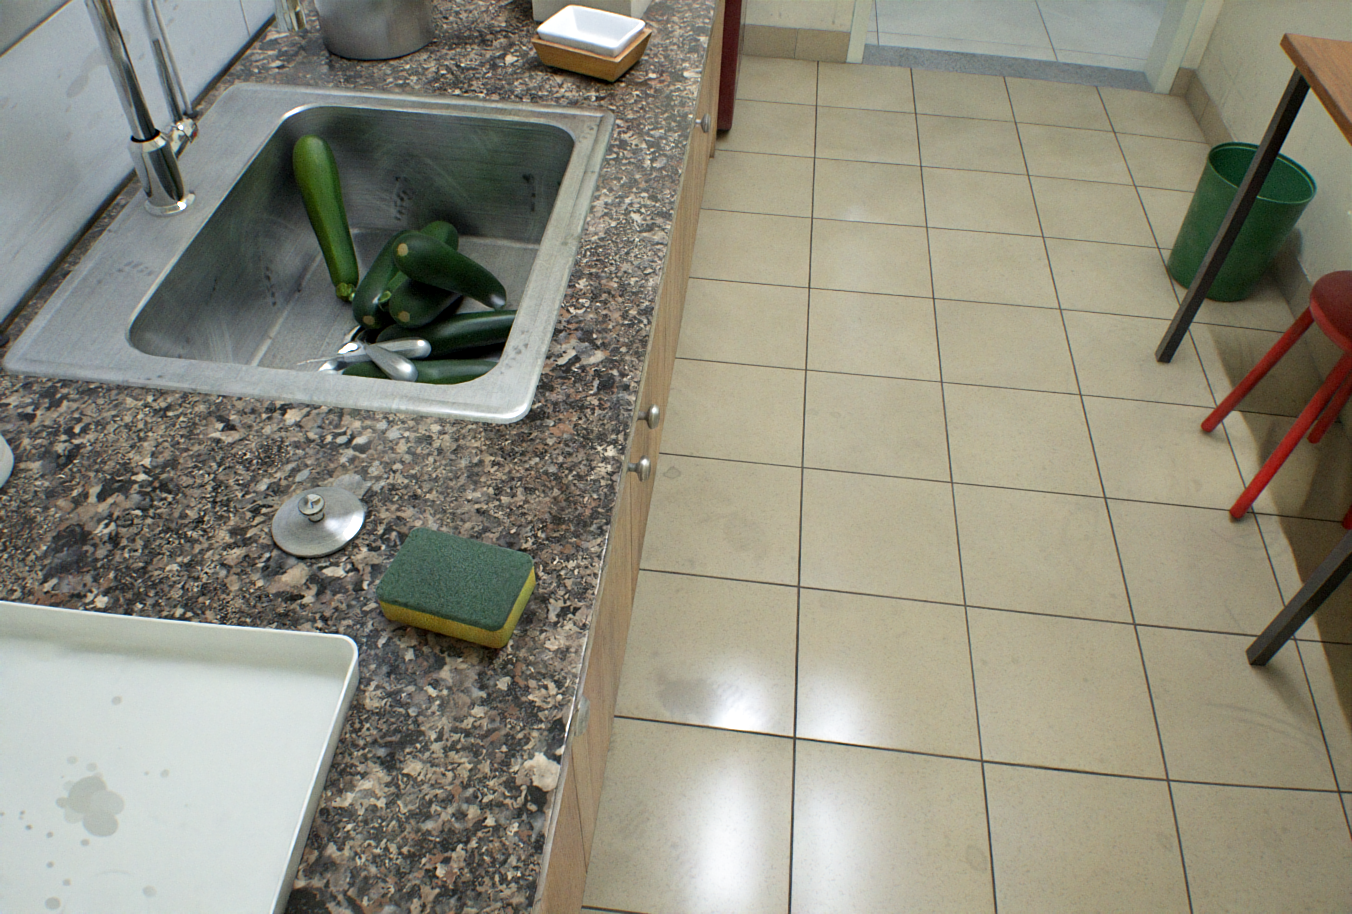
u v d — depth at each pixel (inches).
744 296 90.59
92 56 37.53
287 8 32.31
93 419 31.55
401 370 38.14
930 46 126.00
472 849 22.68
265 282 43.91
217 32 46.61
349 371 40.22
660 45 50.38
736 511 73.09
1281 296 92.94
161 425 31.46
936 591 68.71
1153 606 68.36
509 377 33.31
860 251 95.71
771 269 93.45
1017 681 64.09
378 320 43.74
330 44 48.45
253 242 42.70
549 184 47.07
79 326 34.47
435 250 39.50
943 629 66.61
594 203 40.66
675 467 75.94
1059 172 106.35
